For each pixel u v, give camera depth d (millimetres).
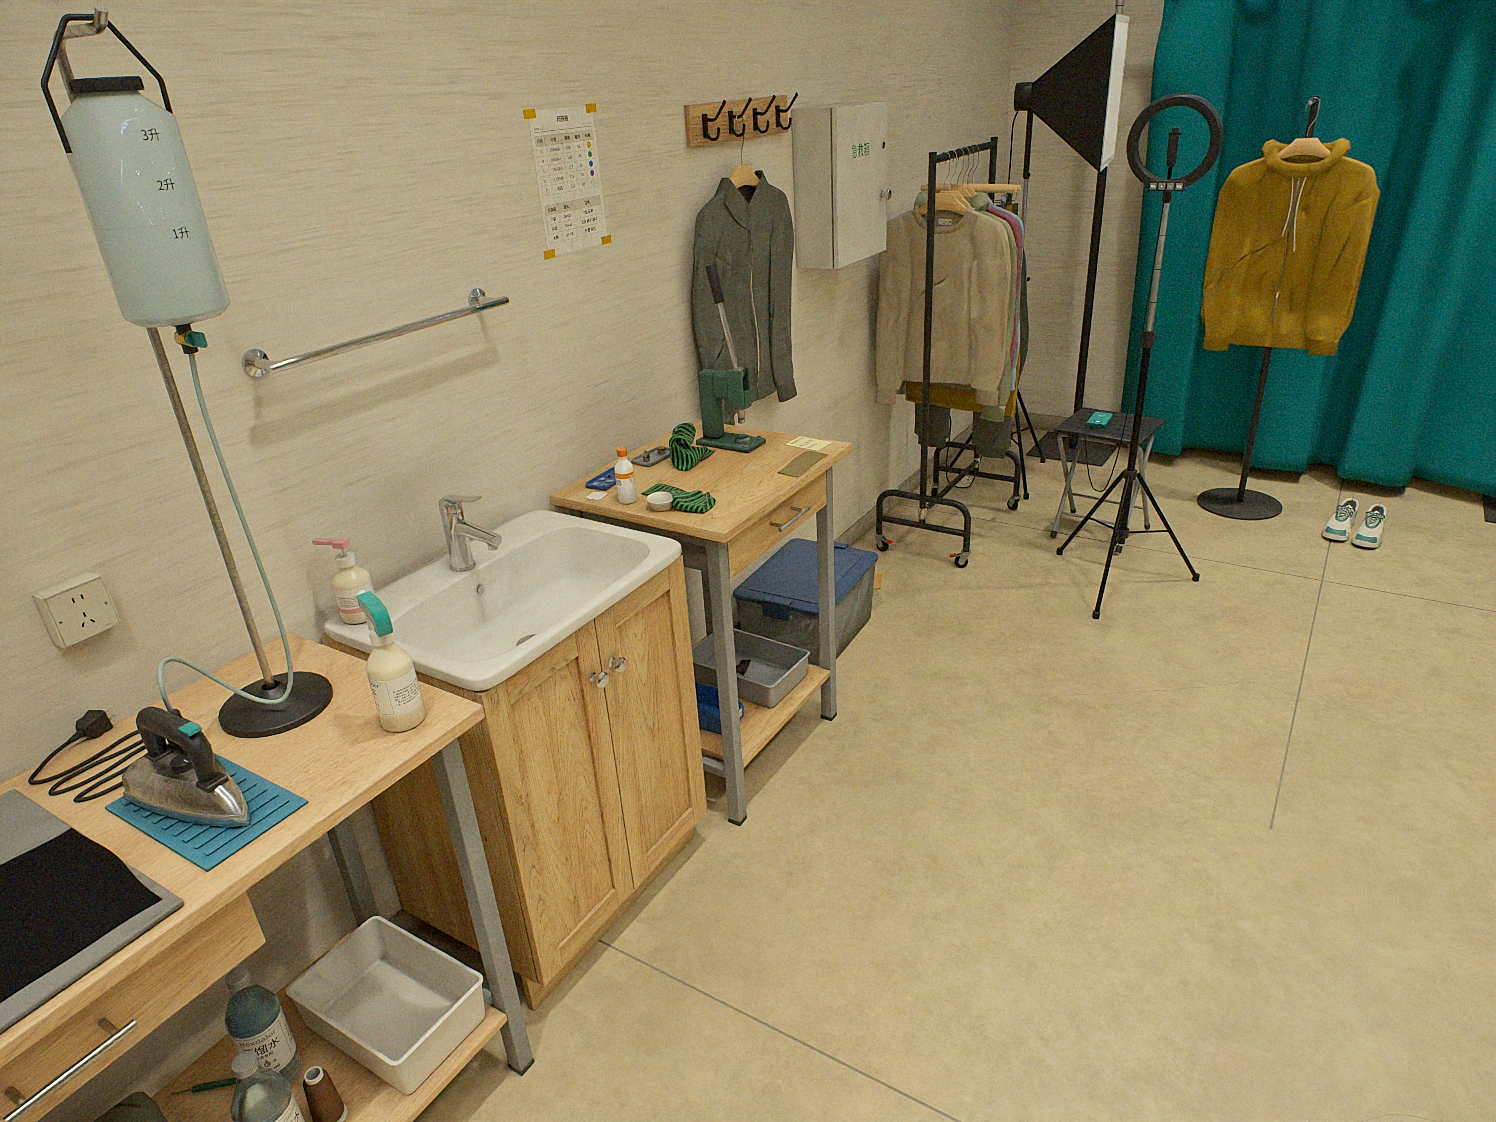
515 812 1761
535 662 1726
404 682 1445
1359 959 2016
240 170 1559
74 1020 1117
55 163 1343
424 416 1967
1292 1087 1778
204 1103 1677
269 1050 1643
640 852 2153
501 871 1841
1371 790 2463
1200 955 2047
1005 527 3957
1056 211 4497
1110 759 2628
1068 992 1985
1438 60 3475
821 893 2260
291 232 1652
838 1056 1886
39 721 1467
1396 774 2511
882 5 3241
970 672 3038
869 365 3713
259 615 1743
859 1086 1828
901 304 3469
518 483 2233
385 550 1951
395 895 2161
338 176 1704
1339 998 1937
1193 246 4019
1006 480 4046
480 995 1764
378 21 1710
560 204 2170
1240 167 3458
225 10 1491
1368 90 3532
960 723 2808
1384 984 1960
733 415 2824
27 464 1386
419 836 1964
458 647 1955
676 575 2056
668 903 2259
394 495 1943
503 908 1899
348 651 1804
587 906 2032
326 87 1653
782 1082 1844
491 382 2102
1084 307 4383
